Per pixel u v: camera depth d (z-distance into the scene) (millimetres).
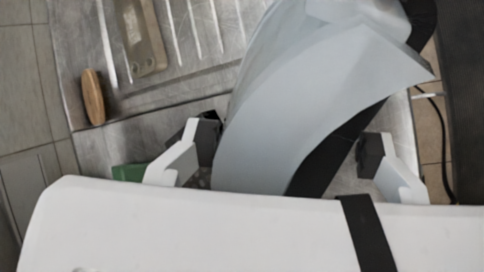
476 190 1107
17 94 587
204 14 548
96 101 671
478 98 1043
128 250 112
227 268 108
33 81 618
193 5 555
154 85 637
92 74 673
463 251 107
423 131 1185
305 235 115
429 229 114
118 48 670
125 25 603
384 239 109
